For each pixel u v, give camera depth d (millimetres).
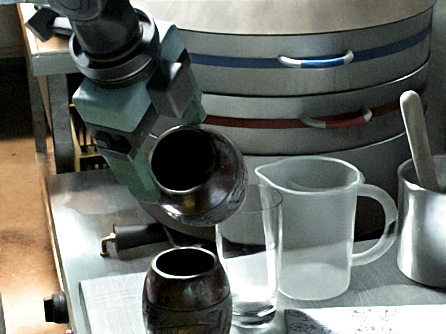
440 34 1744
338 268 1125
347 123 1252
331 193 1283
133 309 1051
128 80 736
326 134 1301
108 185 1803
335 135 1305
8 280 2726
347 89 1286
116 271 1497
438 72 1771
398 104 1346
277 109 1278
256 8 1248
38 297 2635
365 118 1266
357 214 1368
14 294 2653
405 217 1075
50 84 1848
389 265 1129
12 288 2684
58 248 1591
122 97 737
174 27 773
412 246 1076
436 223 1044
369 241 1185
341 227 1365
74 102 751
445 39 1727
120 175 811
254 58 1253
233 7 1254
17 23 4247
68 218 1675
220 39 1255
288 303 1055
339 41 1254
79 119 3948
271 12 1244
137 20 727
